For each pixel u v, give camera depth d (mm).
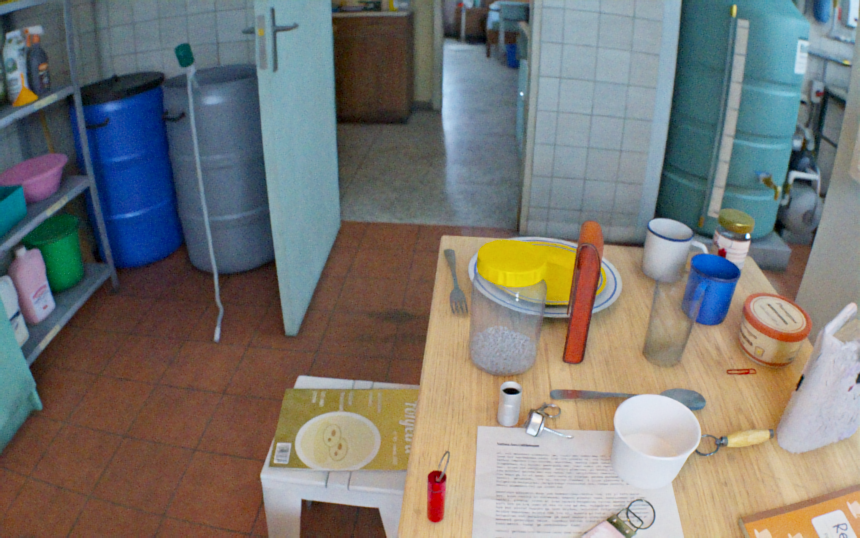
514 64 6477
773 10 1880
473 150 3771
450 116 4511
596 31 2179
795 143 2504
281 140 1720
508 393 636
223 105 2030
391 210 2934
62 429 1555
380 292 2273
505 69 6434
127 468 1453
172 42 2355
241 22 2295
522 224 2670
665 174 2519
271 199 1753
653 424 598
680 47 2218
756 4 1896
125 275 2380
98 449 1502
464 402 668
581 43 2215
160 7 2269
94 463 1453
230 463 1506
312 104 2071
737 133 2182
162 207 2402
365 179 3306
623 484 551
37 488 1338
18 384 1480
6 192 1677
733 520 495
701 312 786
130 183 2245
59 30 2046
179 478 1443
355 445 985
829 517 464
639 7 2098
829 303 765
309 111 2036
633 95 2298
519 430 626
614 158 2453
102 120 2069
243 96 2062
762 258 2419
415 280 2352
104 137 2106
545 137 2444
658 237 869
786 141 2217
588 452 593
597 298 828
